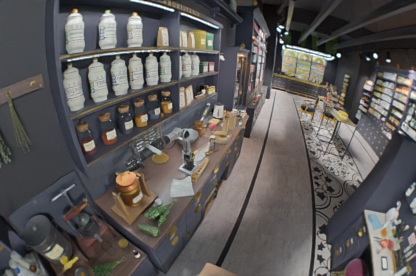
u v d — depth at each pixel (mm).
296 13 4760
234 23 2464
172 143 1759
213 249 1499
